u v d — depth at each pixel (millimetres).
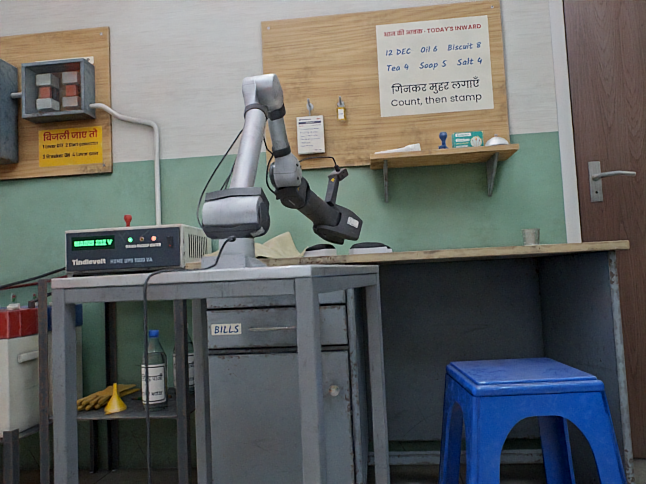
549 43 1945
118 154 2086
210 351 1382
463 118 1948
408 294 1897
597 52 1942
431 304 1886
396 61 1985
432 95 1964
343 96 1998
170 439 1996
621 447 1280
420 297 1892
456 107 1952
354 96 1994
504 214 1924
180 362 1571
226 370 1362
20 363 1650
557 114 1927
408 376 1879
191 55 2081
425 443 1903
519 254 1291
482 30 1960
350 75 2000
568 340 1602
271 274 708
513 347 1850
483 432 1117
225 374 1362
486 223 1929
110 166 2071
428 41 1978
